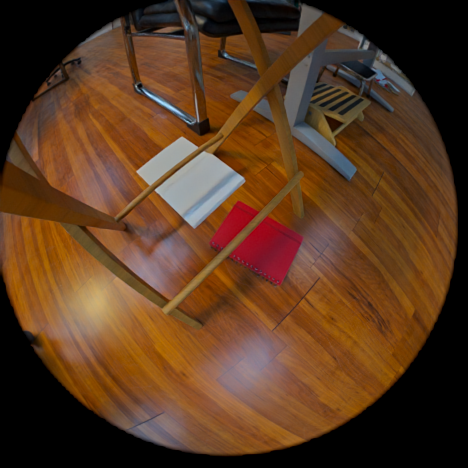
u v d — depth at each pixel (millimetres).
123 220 579
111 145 711
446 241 545
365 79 651
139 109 802
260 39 257
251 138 708
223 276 520
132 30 1948
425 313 432
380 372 375
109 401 348
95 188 628
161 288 504
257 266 517
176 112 743
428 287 472
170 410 361
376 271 515
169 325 466
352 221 582
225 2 314
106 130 754
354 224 578
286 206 599
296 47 209
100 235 559
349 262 530
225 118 754
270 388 396
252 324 471
